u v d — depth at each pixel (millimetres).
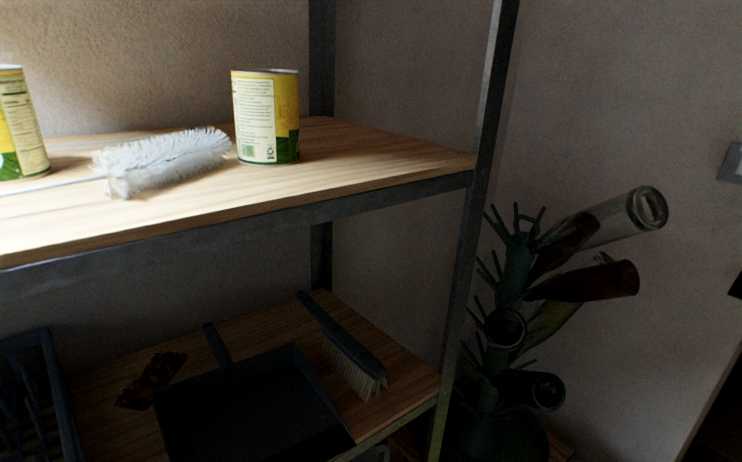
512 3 497
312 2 766
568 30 1092
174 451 607
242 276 902
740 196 908
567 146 1170
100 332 756
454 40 1030
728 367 1091
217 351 730
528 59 1193
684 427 1113
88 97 617
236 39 716
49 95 588
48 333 665
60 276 307
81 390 708
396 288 1252
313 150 582
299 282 1008
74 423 611
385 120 988
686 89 934
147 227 335
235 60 728
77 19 576
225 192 410
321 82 839
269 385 735
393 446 1324
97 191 399
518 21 1151
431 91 1045
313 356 813
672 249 1033
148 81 658
